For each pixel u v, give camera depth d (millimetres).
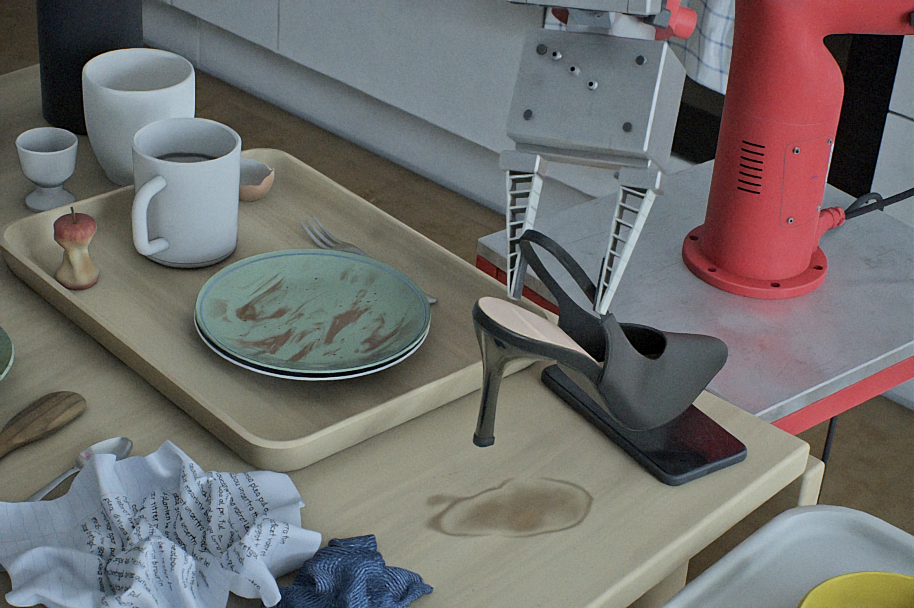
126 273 1319
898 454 2490
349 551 1041
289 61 3276
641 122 1009
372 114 3171
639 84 1013
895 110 2354
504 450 1166
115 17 1476
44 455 1126
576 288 1462
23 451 1128
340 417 1177
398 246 1367
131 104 1390
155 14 3502
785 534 1154
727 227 1467
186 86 1411
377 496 1114
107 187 1446
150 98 1390
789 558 1142
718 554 1304
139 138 1317
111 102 1392
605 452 1172
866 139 2401
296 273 1309
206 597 996
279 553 1021
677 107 1058
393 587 1023
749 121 1413
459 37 2857
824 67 1385
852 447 2497
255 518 1051
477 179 3046
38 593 968
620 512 1117
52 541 1051
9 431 1133
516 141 1050
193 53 3463
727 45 2416
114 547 1040
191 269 1331
